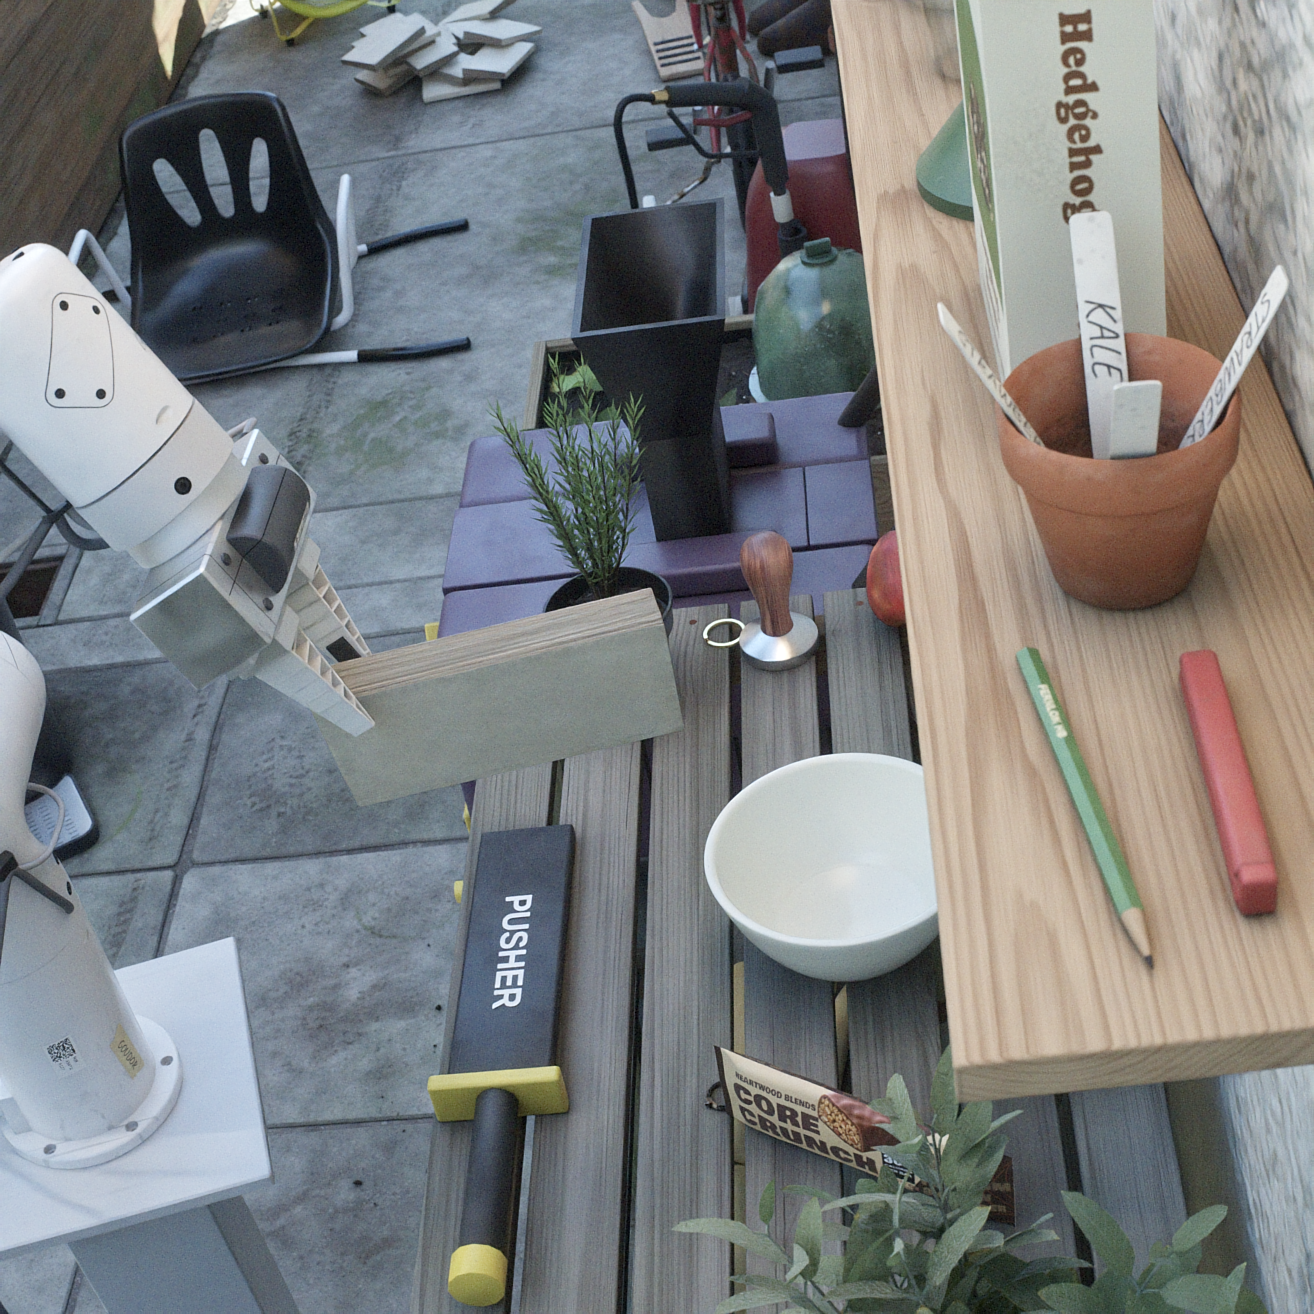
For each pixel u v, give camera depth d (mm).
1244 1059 588
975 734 698
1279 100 748
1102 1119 1176
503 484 2006
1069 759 671
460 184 4281
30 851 1179
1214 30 859
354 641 1041
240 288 3943
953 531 787
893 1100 894
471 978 1319
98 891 2772
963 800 675
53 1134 1296
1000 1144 892
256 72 4990
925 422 847
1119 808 660
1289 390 806
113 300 4141
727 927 1343
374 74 4744
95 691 3122
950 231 968
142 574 3347
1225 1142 1234
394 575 3228
